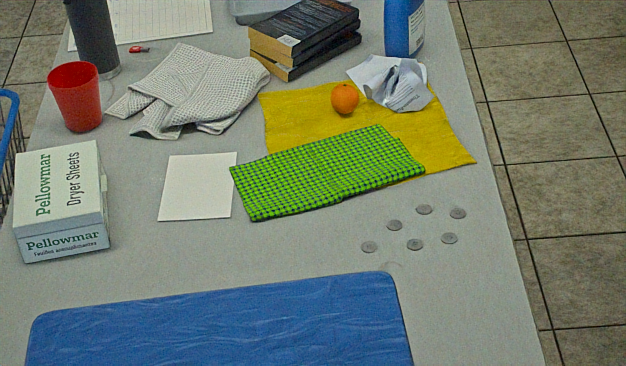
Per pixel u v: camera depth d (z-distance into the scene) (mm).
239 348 1304
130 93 1786
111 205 1557
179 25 1967
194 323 1344
